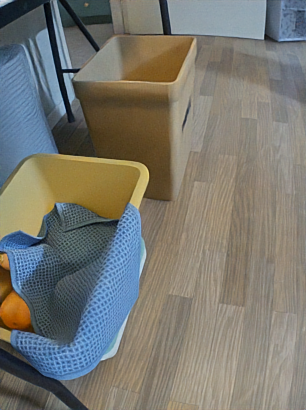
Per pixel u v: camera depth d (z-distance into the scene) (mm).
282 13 1597
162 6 806
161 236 880
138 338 697
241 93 1349
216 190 975
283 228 858
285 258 795
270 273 772
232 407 572
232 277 777
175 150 806
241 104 1287
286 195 937
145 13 1828
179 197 969
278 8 1598
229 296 745
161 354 668
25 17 958
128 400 604
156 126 749
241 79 1439
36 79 1126
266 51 1673
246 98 1318
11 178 574
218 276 784
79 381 637
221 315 715
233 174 1014
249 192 958
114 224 667
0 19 201
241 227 875
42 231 639
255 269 785
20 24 945
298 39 1762
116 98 705
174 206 947
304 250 804
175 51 882
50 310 535
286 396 568
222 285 766
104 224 663
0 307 544
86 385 630
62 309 498
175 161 836
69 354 350
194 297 753
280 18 1628
